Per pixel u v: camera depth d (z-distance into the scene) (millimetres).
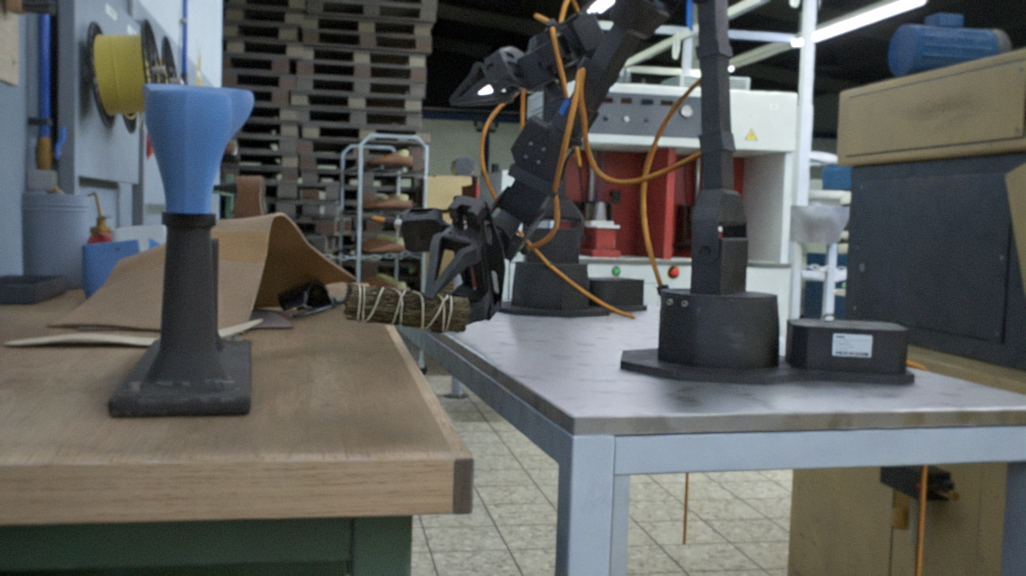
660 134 1163
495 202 1168
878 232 2527
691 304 1026
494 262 1118
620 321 1553
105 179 2607
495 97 1369
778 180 5369
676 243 5626
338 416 755
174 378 779
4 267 1987
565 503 807
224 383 756
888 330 1013
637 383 961
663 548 3249
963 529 2018
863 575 2380
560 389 914
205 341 797
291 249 1423
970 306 2162
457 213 1069
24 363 960
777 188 5379
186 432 687
